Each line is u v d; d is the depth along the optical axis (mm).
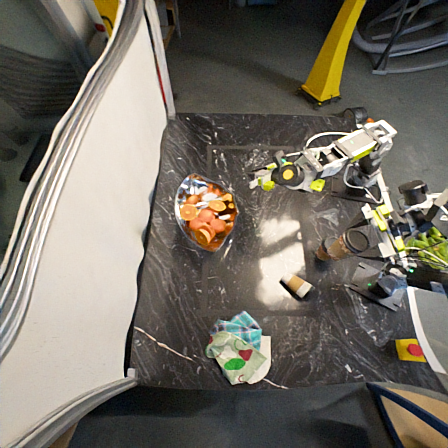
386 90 2958
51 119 1210
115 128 752
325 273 965
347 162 716
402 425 1319
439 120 2699
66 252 509
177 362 817
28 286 335
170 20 3805
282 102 2736
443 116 2728
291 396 1459
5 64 1041
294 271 968
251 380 782
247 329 839
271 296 922
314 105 2663
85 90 543
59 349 466
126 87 775
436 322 1661
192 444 1337
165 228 1049
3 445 403
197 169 1198
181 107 2678
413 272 739
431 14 3643
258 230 1049
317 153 699
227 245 1015
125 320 826
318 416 1401
